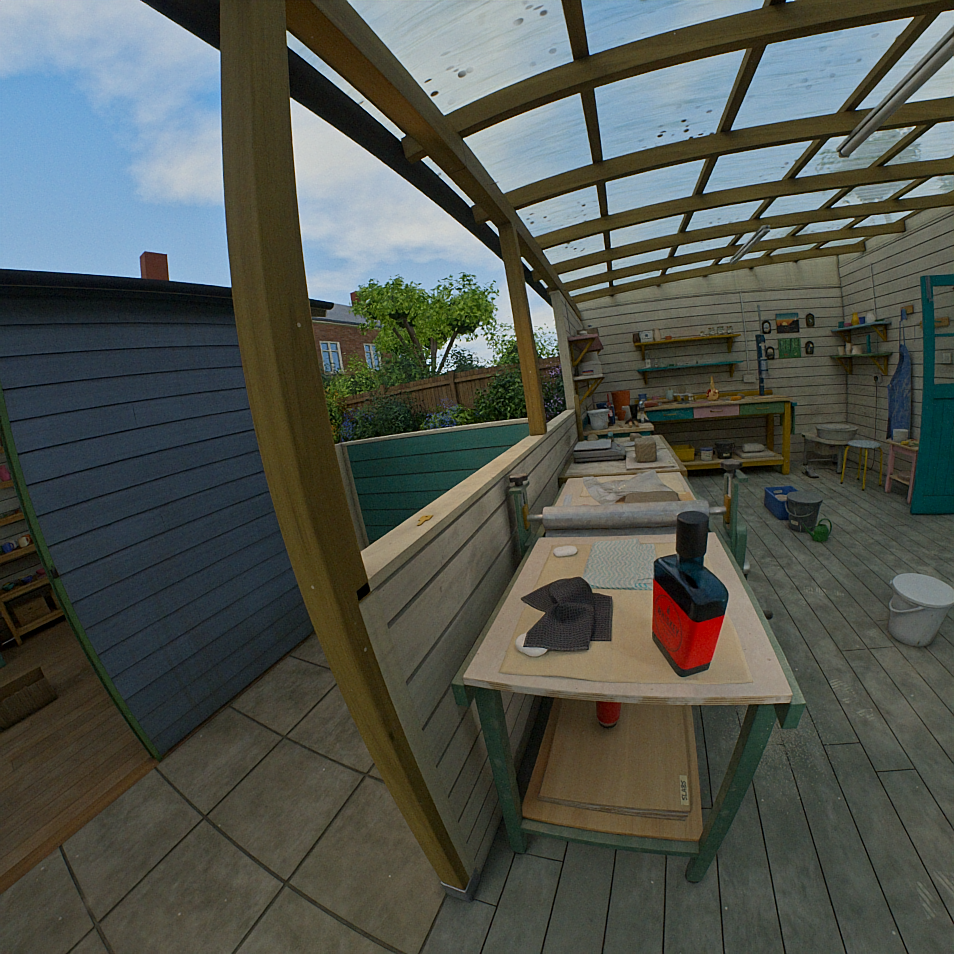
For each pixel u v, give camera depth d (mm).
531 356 1567
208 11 357
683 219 2056
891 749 694
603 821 711
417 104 672
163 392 1362
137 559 1221
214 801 969
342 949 549
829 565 1747
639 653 518
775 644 468
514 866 760
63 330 935
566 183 1385
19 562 2209
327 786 1078
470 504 839
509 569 1073
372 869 775
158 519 1329
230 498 1695
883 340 2514
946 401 1627
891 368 2468
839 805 629
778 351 3574
